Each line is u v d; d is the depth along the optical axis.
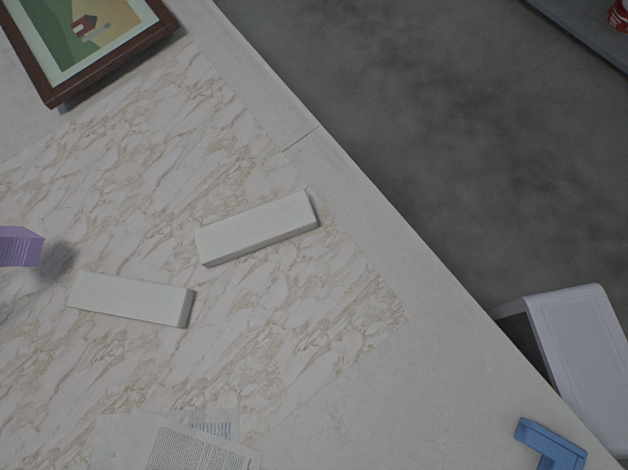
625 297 1.423
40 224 0.904
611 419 0.983
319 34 1.988
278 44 1.999
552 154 1.632
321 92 1.871
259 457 0.693
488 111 1.732
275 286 0.790
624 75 1.709
